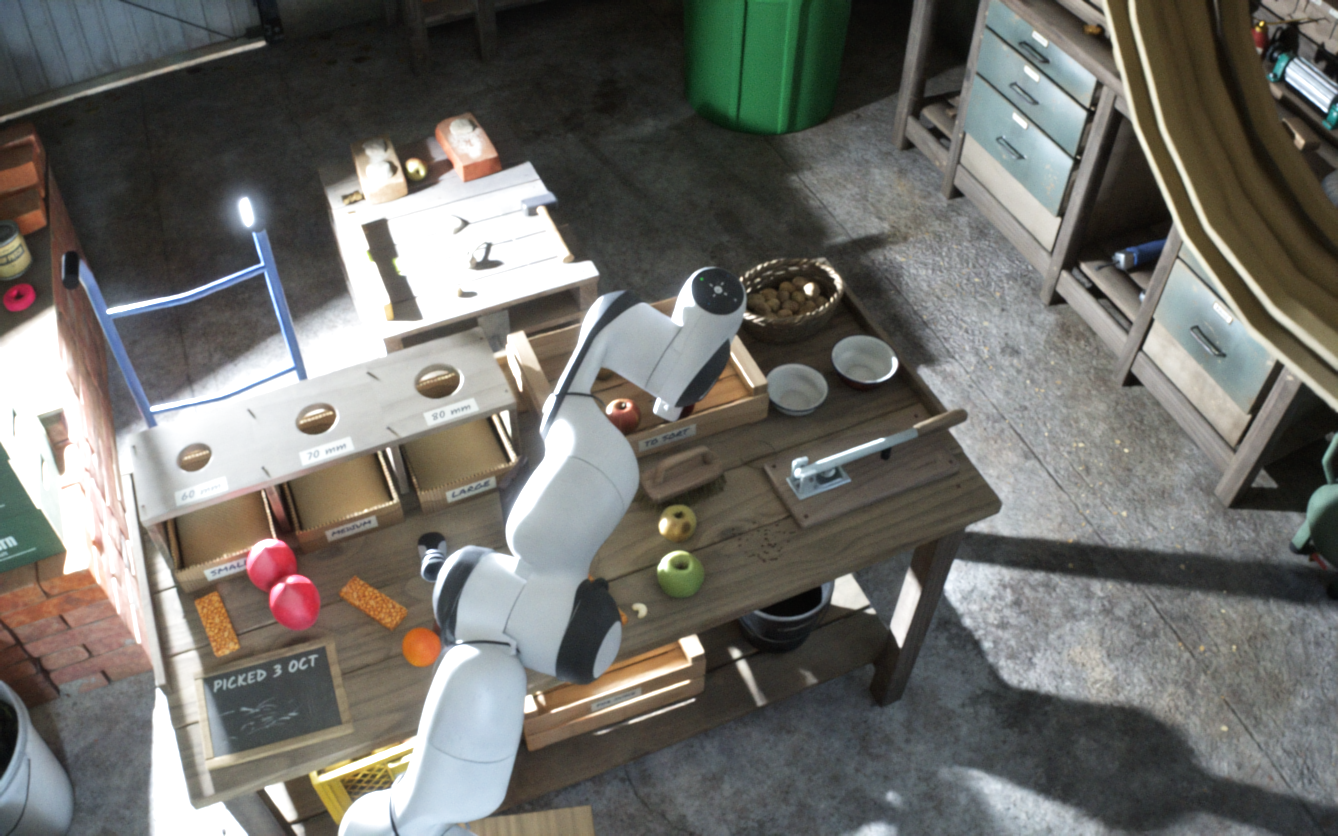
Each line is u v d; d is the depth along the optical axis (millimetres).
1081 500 3023
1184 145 363
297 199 3830
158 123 4161
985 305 3529
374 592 1844
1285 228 351
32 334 2580
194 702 1710
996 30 3287
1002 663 2689
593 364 1391
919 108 3945
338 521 1882
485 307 2829
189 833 2348
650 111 4197
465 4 4289
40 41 4113
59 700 2546
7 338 2571
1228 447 2956
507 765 1207
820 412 2143
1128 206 3422
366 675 1758
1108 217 3417
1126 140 3178
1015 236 3593
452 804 1187
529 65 4408
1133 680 2654
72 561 2289
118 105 4256
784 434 2106
